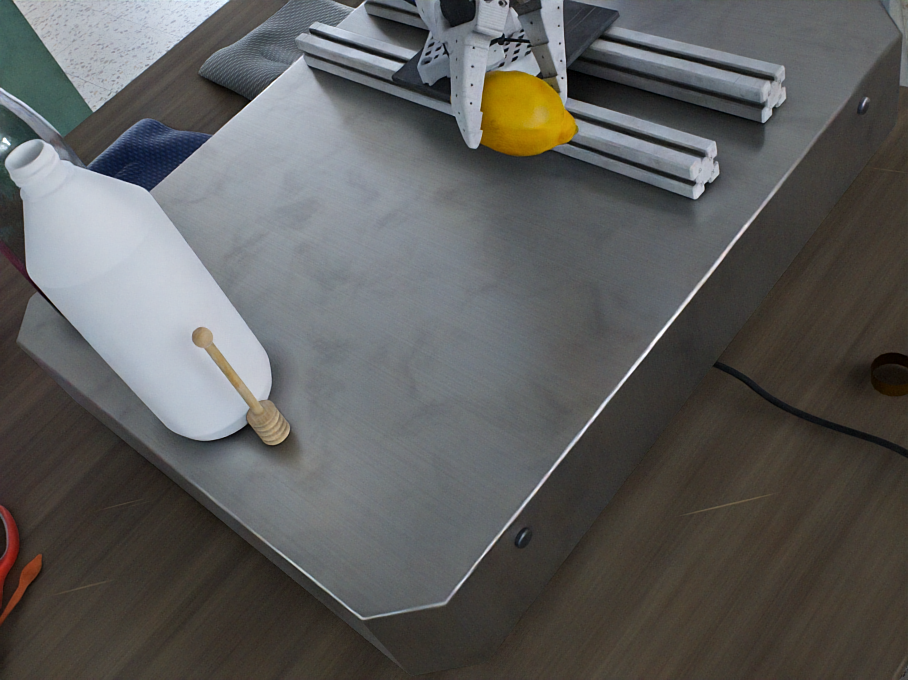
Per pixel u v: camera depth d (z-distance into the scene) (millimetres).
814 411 665
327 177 803
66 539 799
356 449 614
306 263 742
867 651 559
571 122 569
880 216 753
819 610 582
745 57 690
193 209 832
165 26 3299
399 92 835
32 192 516
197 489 638
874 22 718
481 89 545
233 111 1136
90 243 524
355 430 624
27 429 898
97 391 723
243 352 626
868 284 717
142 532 779
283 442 636
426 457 594
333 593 554
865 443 639
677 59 712
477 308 659
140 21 3381
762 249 664
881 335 686
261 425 619
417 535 561
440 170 764
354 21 948
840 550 600
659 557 633
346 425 629
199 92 1188
